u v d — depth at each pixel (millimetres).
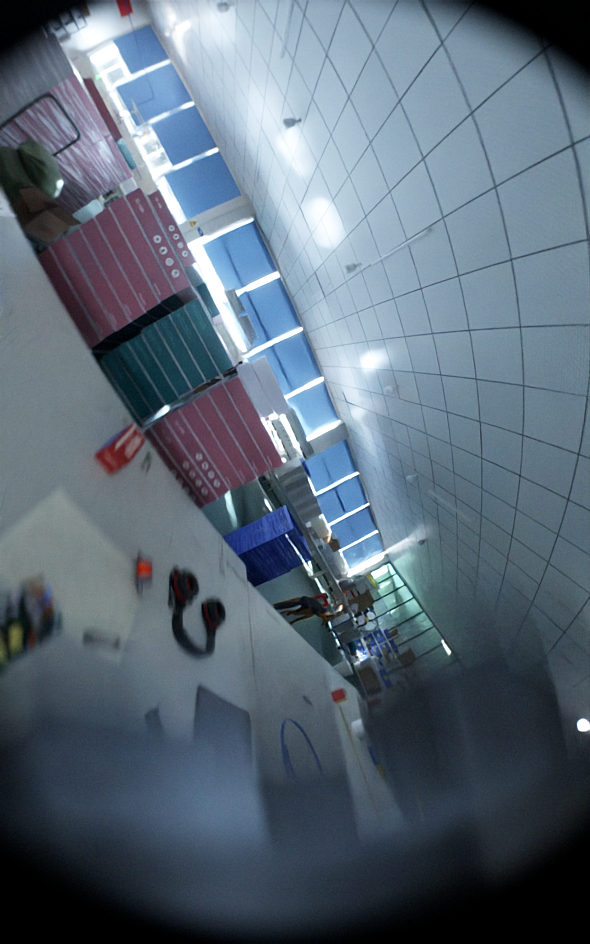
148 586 520
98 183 1889
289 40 1438
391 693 59
